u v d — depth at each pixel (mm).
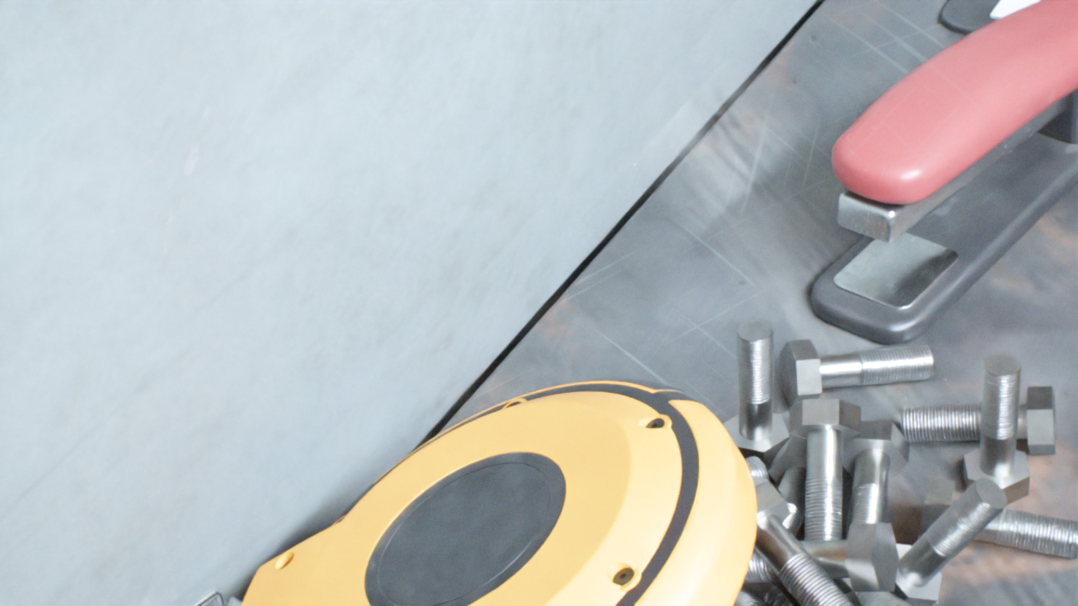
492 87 777
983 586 708
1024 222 826
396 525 662
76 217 615
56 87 596
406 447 787
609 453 638
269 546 732
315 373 729
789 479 728
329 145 705
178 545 690
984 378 715
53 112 597
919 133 775
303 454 735
